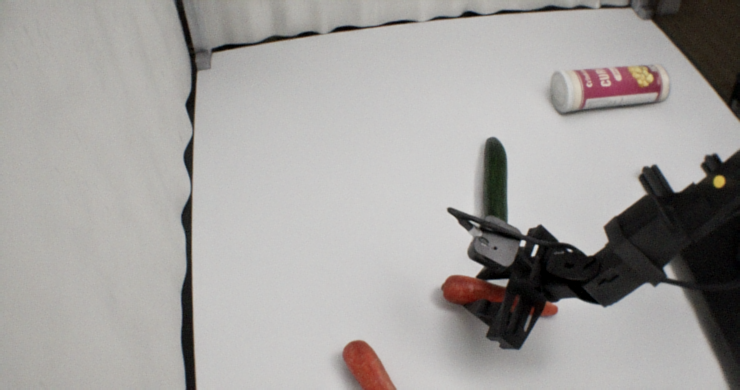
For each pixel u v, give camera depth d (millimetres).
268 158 950
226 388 686
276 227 854
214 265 812
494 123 987
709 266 726
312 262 811
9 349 301
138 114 703
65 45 458
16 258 317
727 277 710
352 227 849
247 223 861
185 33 2286
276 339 732
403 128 986
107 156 556
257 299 773
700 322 707
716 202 481
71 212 432
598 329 716
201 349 723
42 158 389
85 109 504
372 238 835
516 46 1143
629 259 515
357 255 816
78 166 472
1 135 320
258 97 1058
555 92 1001
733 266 722
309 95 1055
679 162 913
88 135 506
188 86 1071
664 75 967
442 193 886
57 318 364
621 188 879
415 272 793
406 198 882
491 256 585
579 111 1005
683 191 509
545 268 616
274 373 699
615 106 1013
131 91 679
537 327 726
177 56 1003
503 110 1010
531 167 916
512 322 624
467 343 717
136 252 608
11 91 345
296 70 1108
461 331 729
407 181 905
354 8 1173
